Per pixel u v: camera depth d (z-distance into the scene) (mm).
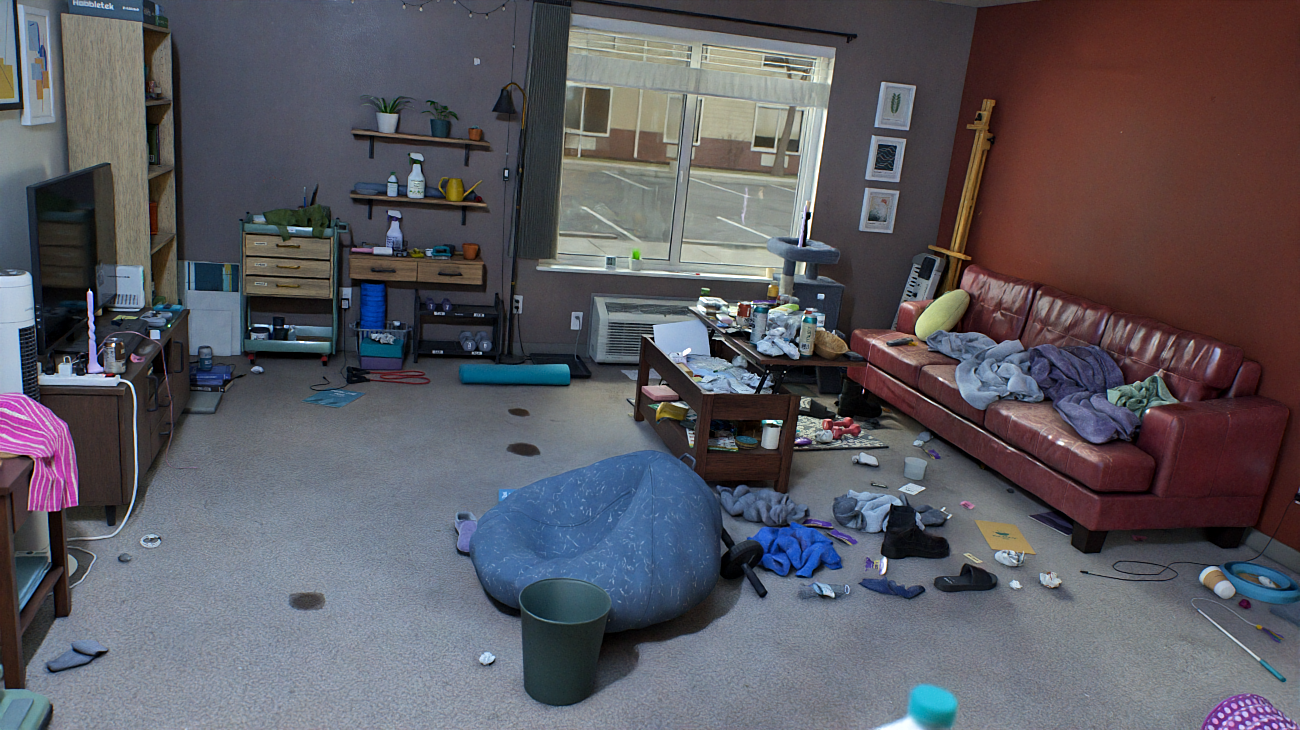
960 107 6486
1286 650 3376
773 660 2975
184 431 4309
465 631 2956
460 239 5853
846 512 4072
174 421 4089
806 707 2753
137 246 4219
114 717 2410
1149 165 4892
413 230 5764
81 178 3574
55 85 3928
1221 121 4482
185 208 5402
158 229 4763
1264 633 3484
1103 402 4193
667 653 2952
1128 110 5037
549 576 2882
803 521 3980
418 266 5611
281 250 5205
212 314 5463
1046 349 4705
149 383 3862
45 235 3197
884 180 6443
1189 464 3967
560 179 5850
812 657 3015
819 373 6012
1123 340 4573
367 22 5387
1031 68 5793
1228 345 4109
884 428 5429
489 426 4787
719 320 4778
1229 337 4411
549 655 2581
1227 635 3440
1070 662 3146
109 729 2365
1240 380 4176
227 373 4896
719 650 2999
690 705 2705
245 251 5167
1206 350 4148
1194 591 3767
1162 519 4026
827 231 6484
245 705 2507
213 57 5234
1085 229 5320
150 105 4605
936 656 3097
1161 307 4795
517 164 5789
